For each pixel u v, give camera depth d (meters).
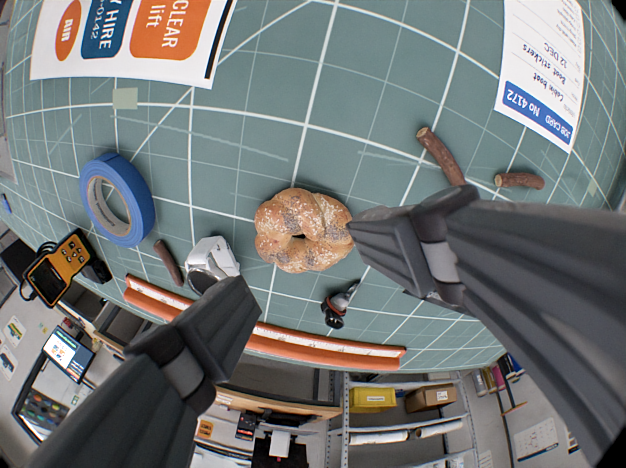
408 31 0.112
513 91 0.114
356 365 0.317
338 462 1.113
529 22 0.069
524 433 0.850
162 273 0.280
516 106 0.121
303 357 0.310
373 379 1.682
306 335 0.313
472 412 1.447
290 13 0.114
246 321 0.055
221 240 0.224
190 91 0.150
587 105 0.083
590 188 0.132
